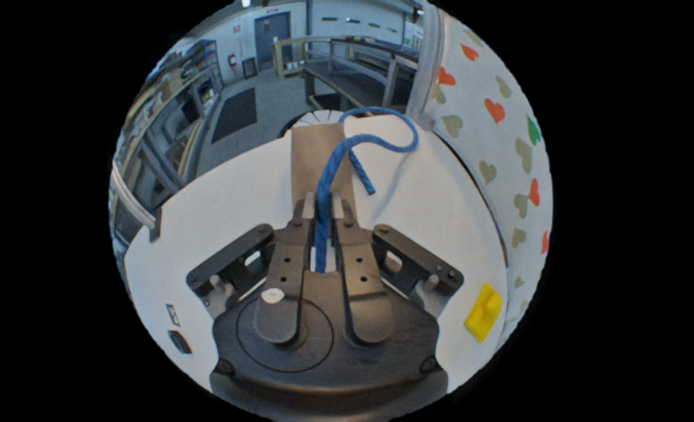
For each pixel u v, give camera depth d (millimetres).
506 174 114
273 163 200
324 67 1000
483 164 169
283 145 216
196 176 1107
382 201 176
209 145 1304
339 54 2936
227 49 1488
